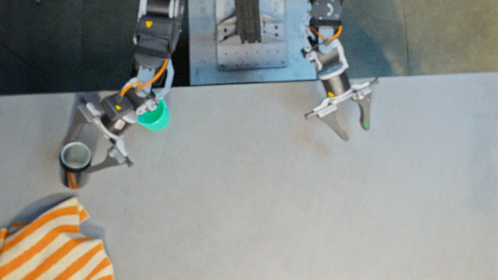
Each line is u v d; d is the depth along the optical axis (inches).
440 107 58.48
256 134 58.51
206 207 57.43
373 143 58.06
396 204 57.01
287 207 57.23
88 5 94.77
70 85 92.62
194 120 58.90
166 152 58.44
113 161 50.79
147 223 57.32
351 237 56.60
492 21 92.59
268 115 58.80
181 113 59.06
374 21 93.09
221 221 57.17
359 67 91.91
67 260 53.55
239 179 57.80
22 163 58.63
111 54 93.30
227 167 58.03
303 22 52.38
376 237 56.54
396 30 92.76
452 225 56.54
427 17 92.97
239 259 56.52
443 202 56.93
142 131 58.85
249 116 58.83
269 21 72.57
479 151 57.66
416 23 92.86
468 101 58.51
